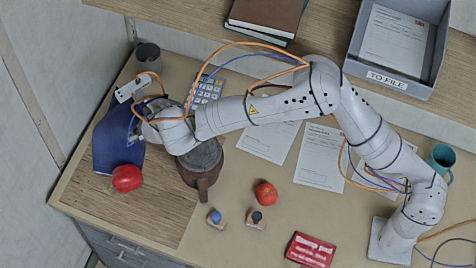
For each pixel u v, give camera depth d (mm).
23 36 1156
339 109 1073
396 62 1159
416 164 1134
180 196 1514
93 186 1520
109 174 1535
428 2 1177
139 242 1445
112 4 1230
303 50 1173
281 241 1456
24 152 1337
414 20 1227
